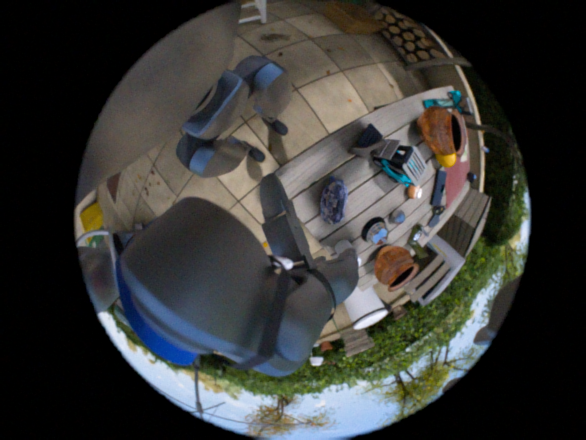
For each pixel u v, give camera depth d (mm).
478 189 769
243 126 759
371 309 946
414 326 1165
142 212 814
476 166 679
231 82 133
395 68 576
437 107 142
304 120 807
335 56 555
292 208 124
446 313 950
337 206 262
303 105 754
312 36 423
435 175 322
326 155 261
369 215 345
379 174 296
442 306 1059
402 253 320
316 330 54
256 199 1012
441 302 1097
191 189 872
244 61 148
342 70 629
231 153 308
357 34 379
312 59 567
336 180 263
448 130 140
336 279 106
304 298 63
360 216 341
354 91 725
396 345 1131
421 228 384
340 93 730
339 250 344
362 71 629
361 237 375
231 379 1466
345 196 267
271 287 54
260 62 151
